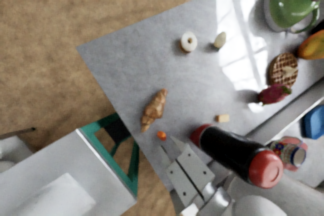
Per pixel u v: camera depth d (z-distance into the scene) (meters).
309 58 0.402
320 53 0.375
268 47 0.405
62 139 0.234
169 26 0.304
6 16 0.842
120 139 0.854
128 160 1.208
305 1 0.317
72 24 0.952
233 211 0.142
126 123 0.301
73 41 0.967
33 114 0.948
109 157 0.298
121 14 1.041
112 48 0.273
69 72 0.983
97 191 0.264
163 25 0.299
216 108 0.374
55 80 0.963
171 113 0.333
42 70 0.933
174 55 0.316
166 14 0.298
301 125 0.507
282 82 0.424
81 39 0.980
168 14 0.300
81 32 0.975
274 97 0.346
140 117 0.310
